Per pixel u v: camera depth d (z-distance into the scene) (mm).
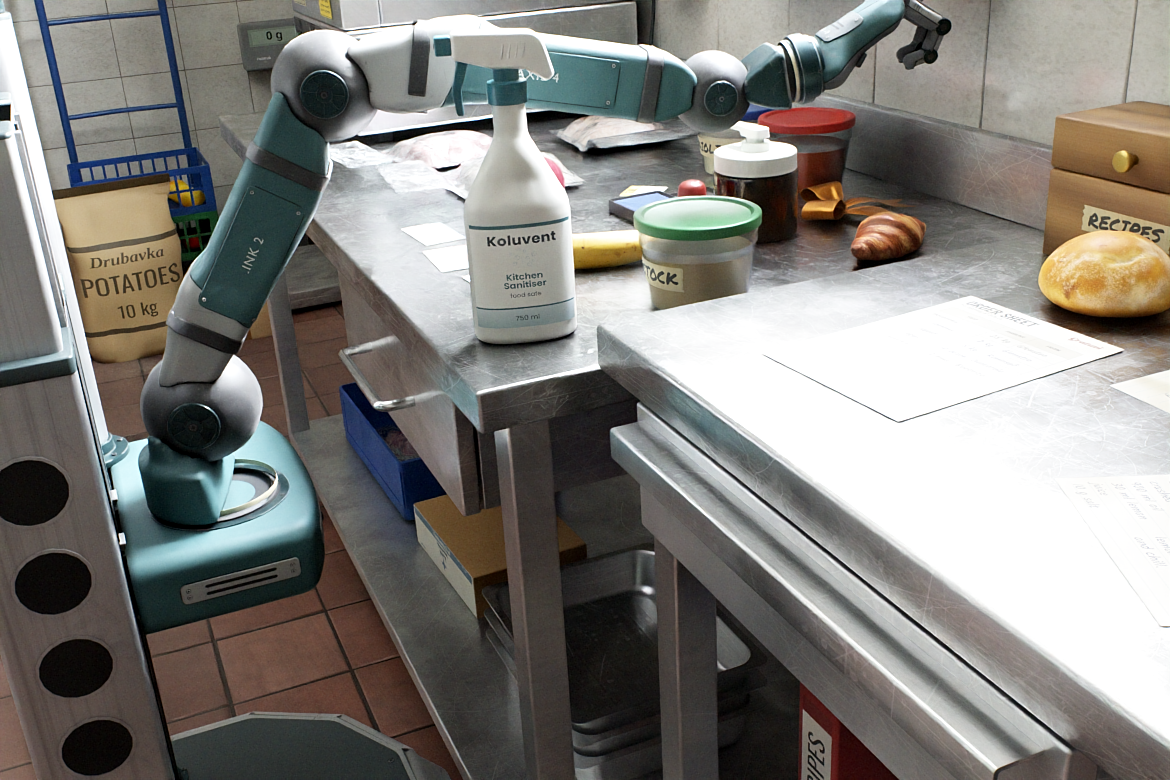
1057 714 556
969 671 621
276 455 1322
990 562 625
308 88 1051
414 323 1159
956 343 899
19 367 989
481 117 1990
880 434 769
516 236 1048
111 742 1140
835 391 834
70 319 1192
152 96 4026
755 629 840
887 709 644
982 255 1089
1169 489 683
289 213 1097
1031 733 584
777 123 1479
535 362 1048
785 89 1121
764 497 777
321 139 1080
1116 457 722
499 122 1027
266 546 1163
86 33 3885
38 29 3828
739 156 1306
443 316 1172
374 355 1420
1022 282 1017
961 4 1381
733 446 803
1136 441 740
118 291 3463
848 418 794
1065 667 546
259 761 1510
